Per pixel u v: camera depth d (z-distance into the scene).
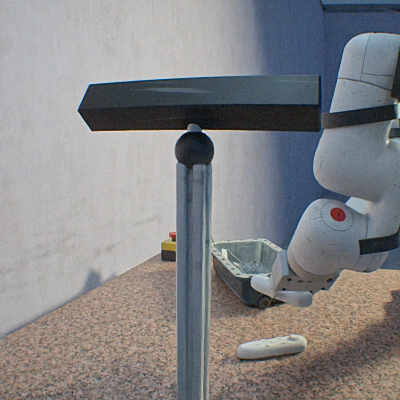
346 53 0.456
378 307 0.861
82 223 1.213
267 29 3.261
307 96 0.239
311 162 6.432
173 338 0.745
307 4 5.611
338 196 8.311
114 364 0.646
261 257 1.153
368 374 0.597
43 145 1.035
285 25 4.002
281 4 3.794
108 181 1.328
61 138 1.099
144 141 1.528
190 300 0.292
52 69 1.037
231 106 0.251
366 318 0.809
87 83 1.184
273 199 3.775
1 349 0.664
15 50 0.906
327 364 0.639
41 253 1.052
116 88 0.286
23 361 0.632
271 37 3.408
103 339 0.732
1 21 0.850
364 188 0.463
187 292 0.292
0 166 0.902
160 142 1.647
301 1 5.048
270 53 3.388
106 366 0.638
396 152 0.452
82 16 1.124
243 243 1.156
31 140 0.992
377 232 0.468
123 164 1.405
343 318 0.816
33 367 0.616
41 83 1.004
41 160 1.032
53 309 1.102
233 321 0.820
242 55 2.626
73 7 1.082
